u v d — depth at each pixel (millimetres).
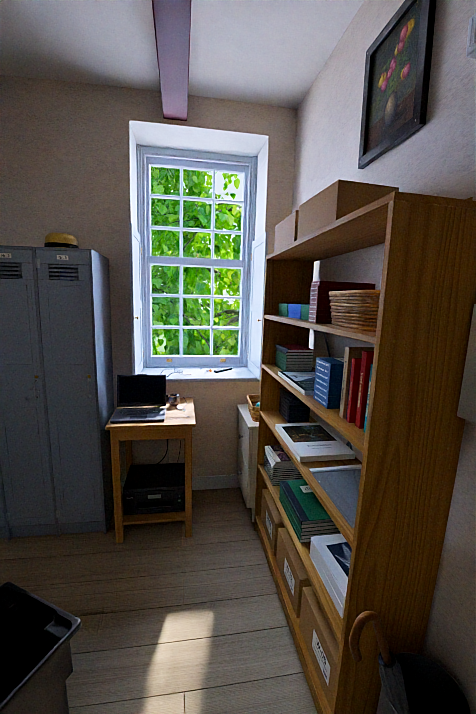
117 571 1838
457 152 941
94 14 1520
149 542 2074
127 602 1647
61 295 1826
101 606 1618
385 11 1258
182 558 1953
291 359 1771
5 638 1203
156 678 1306
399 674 809
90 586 1731
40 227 2153
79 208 2172
